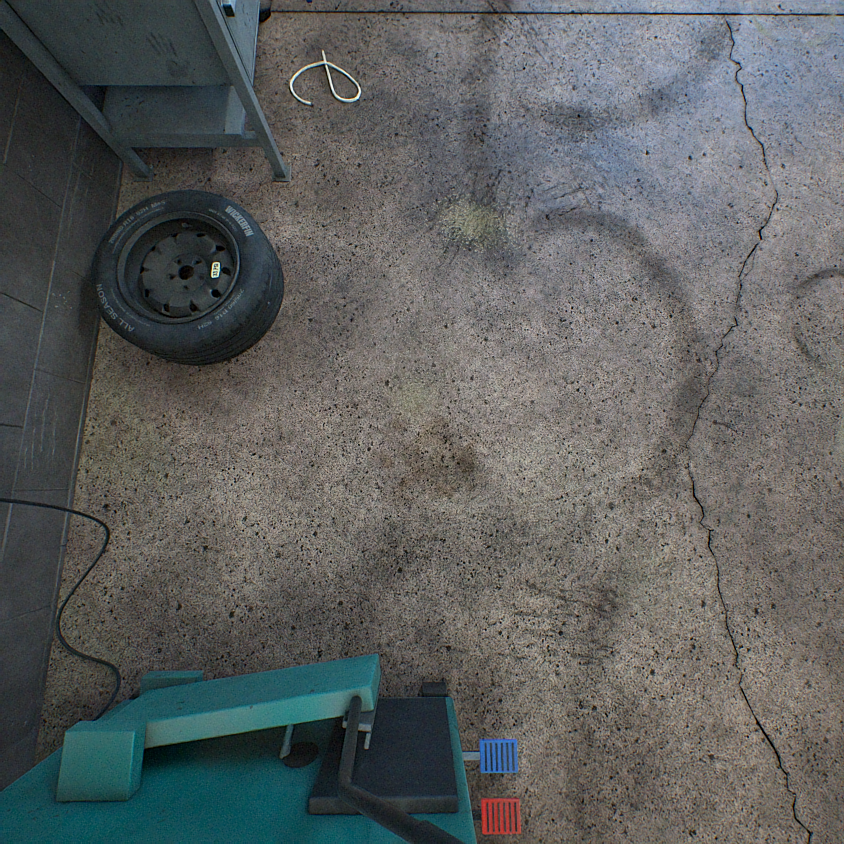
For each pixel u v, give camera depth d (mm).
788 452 1458
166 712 933
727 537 1402
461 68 1756
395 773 869
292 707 911
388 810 563
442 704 1138
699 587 1371
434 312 1547
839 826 1246
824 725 1297
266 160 1665
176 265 1412
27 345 1240
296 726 1088
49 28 1143
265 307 1405
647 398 1491
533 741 1282
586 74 1755
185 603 1350
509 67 1759
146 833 758
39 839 746
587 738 1285
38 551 1274
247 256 1363
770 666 1328
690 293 1569
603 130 1703
